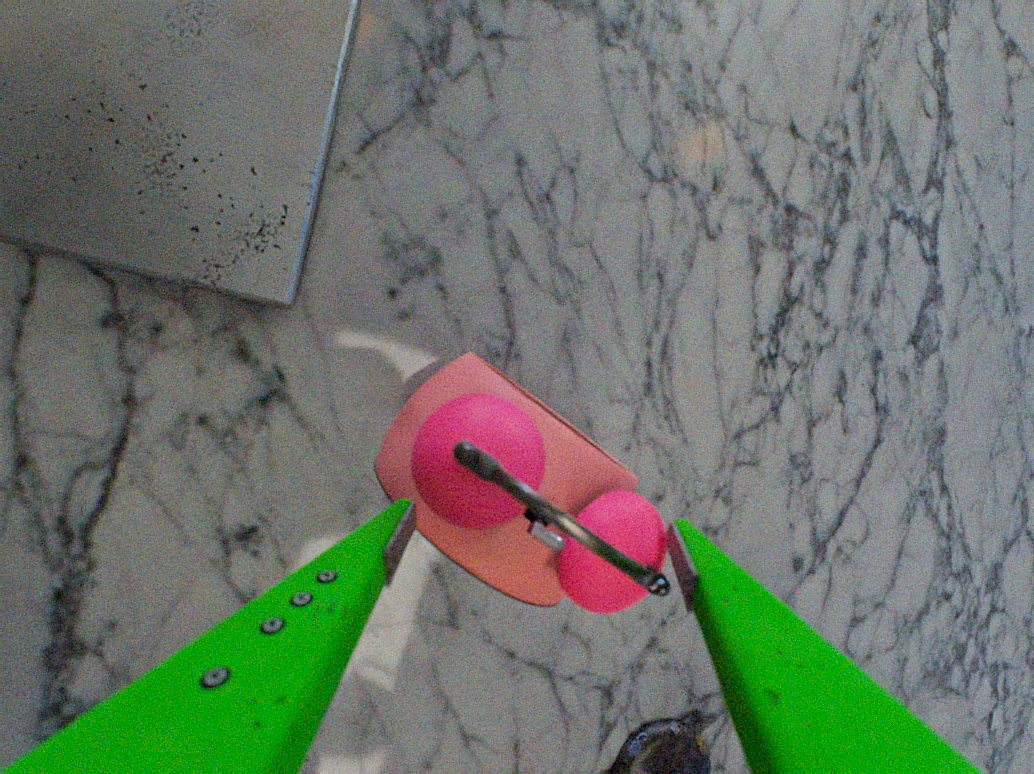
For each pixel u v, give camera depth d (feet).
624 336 0.793
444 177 0.710
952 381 0.987
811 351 0.893
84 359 0.602
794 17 0.860
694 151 0.816
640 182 0.792
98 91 0.565
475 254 0.725
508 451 0.400
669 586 0.423
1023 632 1.066
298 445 0.669
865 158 0.912
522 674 0.765
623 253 0.788
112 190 0.572
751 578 0.372
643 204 0.795
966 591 1.016
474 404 0.419
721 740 0.867
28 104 0.549
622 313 0.791
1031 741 1.084
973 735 1.035
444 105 0.707
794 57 0.863
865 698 0.270
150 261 0.584
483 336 0.732
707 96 0.820
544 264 0.754
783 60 0.857
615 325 0.788
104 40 0.565
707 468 0.842
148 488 0.624
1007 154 1.008
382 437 0.698
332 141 0.669
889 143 0.925
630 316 0.795
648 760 0.792
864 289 0.921
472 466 0.389
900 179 0.935
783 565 0.891
